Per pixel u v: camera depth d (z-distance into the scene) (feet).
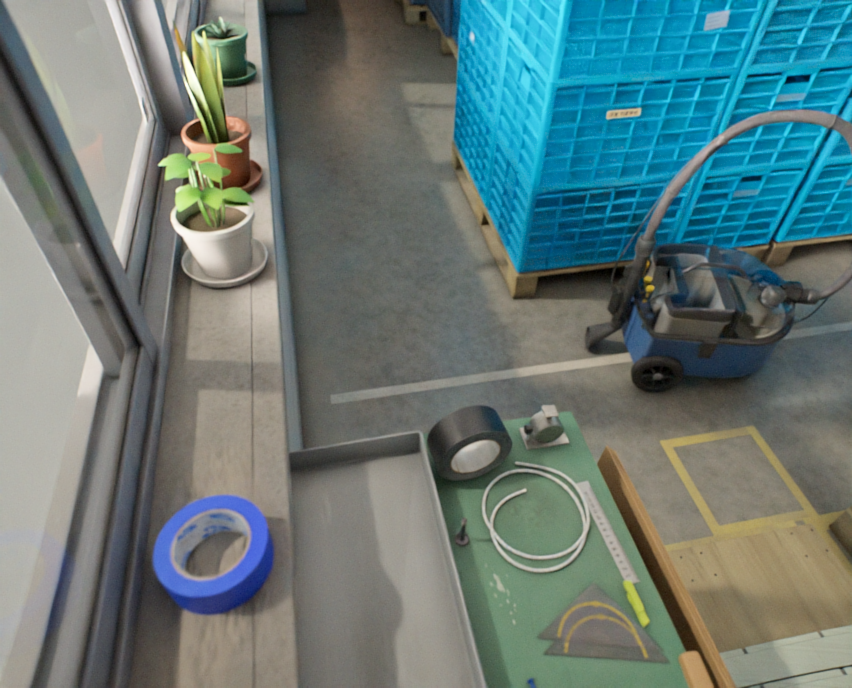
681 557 5.204
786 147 7.787
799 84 6.772
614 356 7.409
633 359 6.999
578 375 7.170
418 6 14.791
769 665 4.346
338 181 9.975
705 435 6.623
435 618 2.610
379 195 9.737
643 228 7.775
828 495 6.162
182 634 2.109
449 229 9.161
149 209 3.619
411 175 10.200
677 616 2.986
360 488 3.031
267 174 4.220
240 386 2.889
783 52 6.781
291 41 14.014
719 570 5.138
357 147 10.778
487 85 8.188
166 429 2.703
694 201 7.584
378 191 9.817
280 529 2.391
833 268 8.793
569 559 2.811
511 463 3.181
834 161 7.621
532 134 6.821
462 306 7.953
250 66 5.392
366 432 6.479
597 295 8.205
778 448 6.543
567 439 3.292
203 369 2.955
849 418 6.868
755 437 6.630
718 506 6.025
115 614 2.041
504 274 8.360
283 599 2.205
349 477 3.072
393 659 2.492
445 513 2.966
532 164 6.911
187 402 2.812
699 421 6.758
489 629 2.600
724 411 6.872
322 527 2.880
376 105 11.950
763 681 4.273
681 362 6.721
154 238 3.546
